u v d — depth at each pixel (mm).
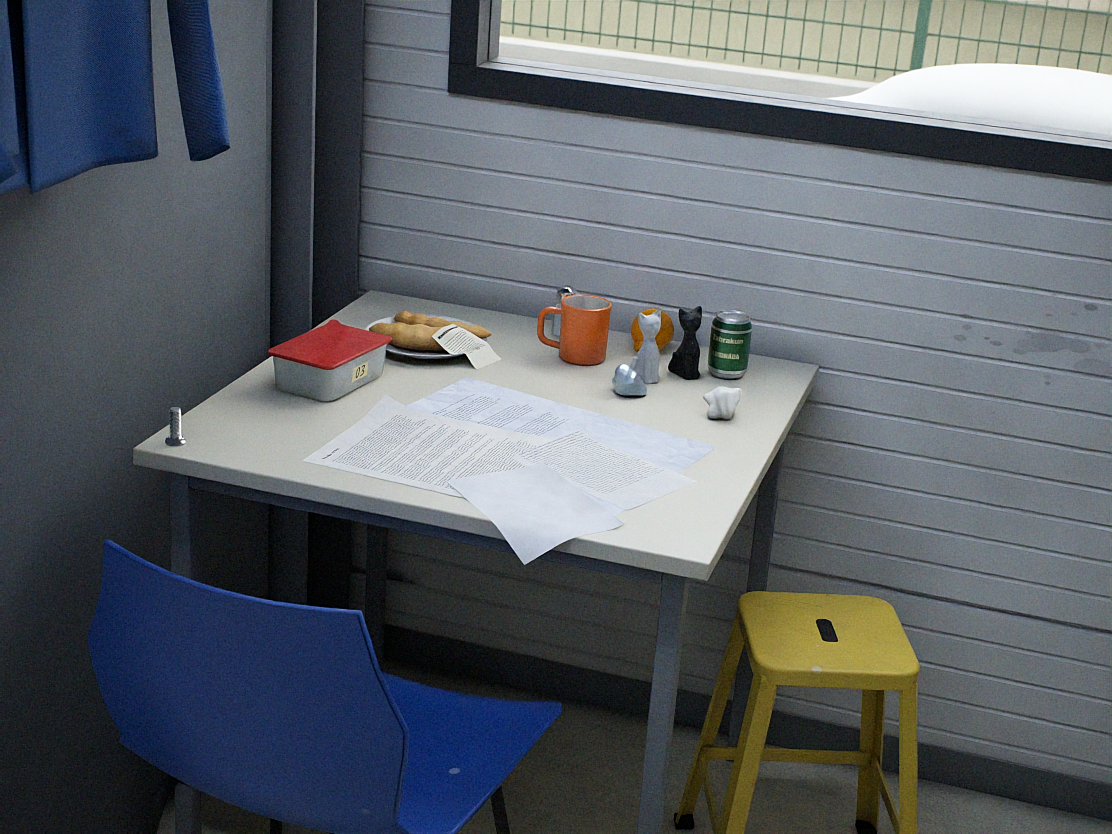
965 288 2750
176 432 2345
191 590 1863
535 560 3158
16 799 2380
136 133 2108
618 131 2837
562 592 3163
